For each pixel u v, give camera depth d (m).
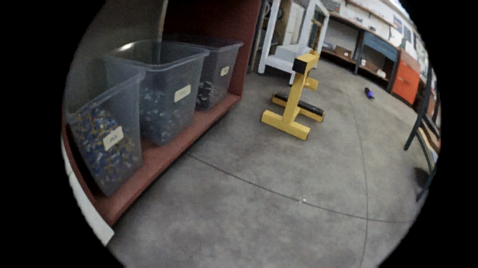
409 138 0.972
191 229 0.432
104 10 0.403
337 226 0.501
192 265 0.336
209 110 0.739
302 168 0.723
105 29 0.507
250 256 0.396
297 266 0.375
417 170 0.819
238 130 0.856
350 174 0.731
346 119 1.188
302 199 0.592
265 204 0.556
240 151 0.744
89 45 0.445
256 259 0.390
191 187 0.555
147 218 0.414
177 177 0.573
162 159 0.482
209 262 0.358
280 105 1.146
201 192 0.548
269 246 0.431
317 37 0.853
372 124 1.233
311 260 0.392
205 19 0.769
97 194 0.302
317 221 0.519
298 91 0.808
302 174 0.695
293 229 0.488
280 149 0.799
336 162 0.787
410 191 0.642
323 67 2.472
